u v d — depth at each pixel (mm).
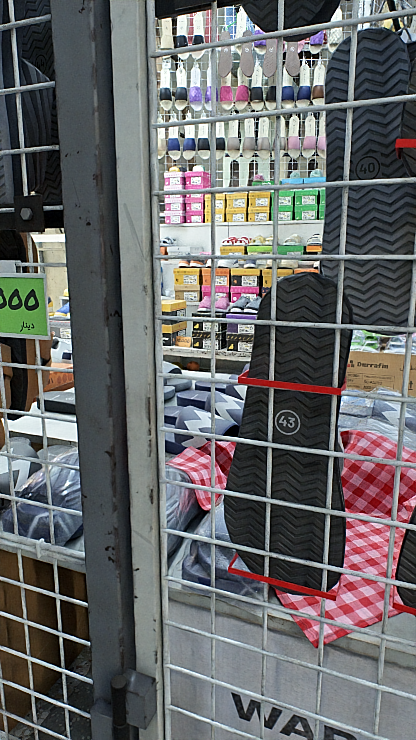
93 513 482
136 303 425
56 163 611
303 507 414
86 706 858
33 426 1059
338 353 383
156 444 460
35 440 1015
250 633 580
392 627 526
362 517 397
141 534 474
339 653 540
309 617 433
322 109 348
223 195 3078
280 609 443
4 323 494
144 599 489
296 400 418
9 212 480
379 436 814
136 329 430
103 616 505
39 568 840
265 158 3262
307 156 3246
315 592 423
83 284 433
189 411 911
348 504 774
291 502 420
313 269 2552
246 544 465
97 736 521
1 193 511
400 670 517
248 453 445
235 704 608
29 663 596
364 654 511
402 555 410
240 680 598
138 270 418
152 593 484
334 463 416
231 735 620
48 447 943
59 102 406
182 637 621
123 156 402
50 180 625
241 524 462
